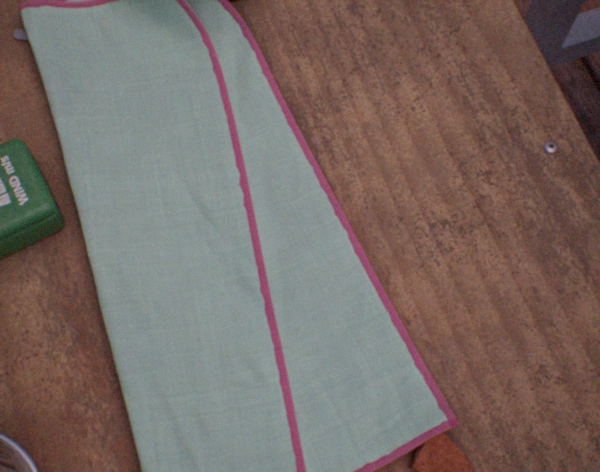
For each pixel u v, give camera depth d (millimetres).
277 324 487
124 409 470
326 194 518
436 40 564
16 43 561
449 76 553
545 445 464
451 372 479
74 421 468
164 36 556
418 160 530
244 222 509
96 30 559
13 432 465
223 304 490
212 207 513
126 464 459
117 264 486
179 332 480
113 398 473
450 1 576
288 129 535
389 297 496
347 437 463
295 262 501
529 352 484
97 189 504
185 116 537
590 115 1459
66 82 532
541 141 535
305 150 529
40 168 526
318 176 522
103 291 480
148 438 449
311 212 513
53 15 553
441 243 509
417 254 506
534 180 525
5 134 535
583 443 465
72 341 485
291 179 522
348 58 558
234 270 498
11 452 441
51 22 551
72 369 479
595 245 509
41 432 465
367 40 563
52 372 478
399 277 501
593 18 1263
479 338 487
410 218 515
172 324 481
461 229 512
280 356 479
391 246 508
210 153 527
